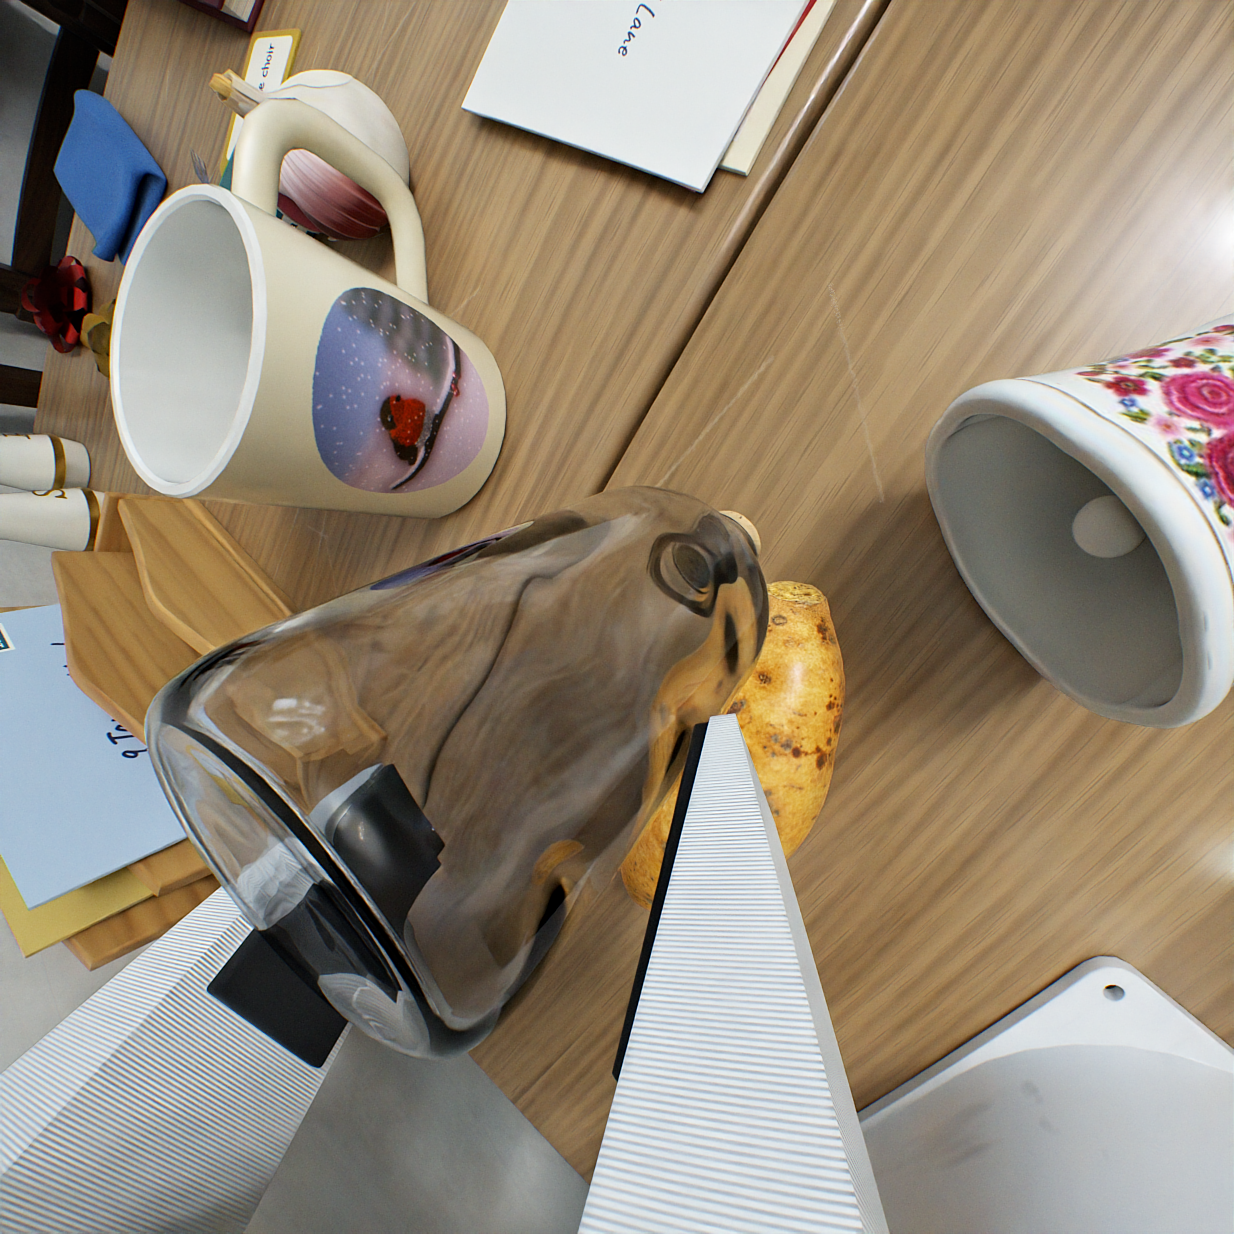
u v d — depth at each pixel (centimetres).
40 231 67.6
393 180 16.5
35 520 29.7
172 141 28.3
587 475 19.0
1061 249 12.7
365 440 15.1
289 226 13.2
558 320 18.9
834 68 14.4
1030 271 13.1
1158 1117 11.3
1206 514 6.9
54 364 37.4
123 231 29.1
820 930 17.3
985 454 12.4
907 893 16.0
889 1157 15.0
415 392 15.9
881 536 15.3
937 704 15.2
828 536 15.9
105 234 28.7
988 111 12.9
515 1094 24.1
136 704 20.9
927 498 14.7
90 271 33.8
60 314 33.4
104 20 55.0
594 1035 21.7
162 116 28.7
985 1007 15.3
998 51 12.6
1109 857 13.7
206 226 13.7
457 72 19.6
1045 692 14.0
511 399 20.1
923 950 16.0
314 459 14.3
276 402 12.5
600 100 16.7
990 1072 14.5
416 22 20.2
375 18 21.1
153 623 24.9
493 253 19.7
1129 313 12.3
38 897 16.5
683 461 17.5
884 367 14.8
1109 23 11.6
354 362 13.8
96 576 25.2
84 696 22.6
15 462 32.0
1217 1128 10.8
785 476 16.3
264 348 11.7
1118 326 12.4
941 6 13.0
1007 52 12.6
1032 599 13.3
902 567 15.2
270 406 12.4
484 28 18.9
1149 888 13.4
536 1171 24.9
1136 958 13.6
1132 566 12.2
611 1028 21.2
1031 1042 14.4
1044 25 12.1
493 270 19.8
